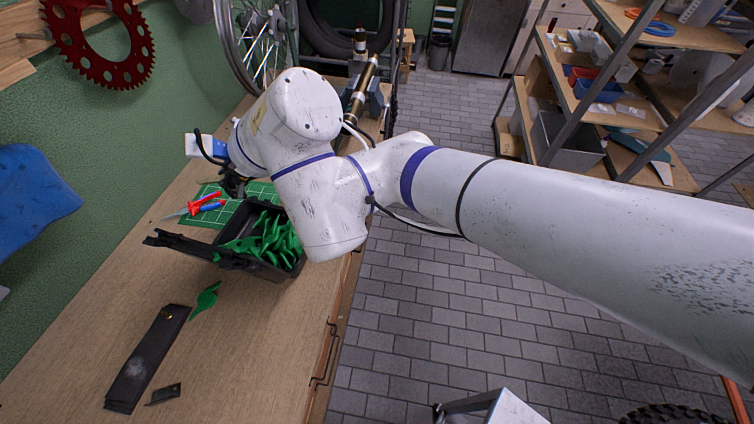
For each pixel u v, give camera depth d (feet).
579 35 6.332
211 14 3.309
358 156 1.387
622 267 0.593
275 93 1.086
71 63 2.270
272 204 2.982
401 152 1.329
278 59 5.505
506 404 2.366
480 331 5.334
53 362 2.250
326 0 6.348
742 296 0.461
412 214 6.949
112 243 2.852
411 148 1.310
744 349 0.464
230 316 2.509
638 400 4.736
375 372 4.873
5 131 1.965
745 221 0.508
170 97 3.237
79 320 2.447
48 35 1.839
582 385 4.843
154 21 2.897
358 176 1.323
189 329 2.432
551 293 5.828
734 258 0.481
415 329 5.312
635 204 0.622
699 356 0.533
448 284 5.875
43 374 2.199
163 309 2.452
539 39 6.449
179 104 3.377
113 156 2.718
